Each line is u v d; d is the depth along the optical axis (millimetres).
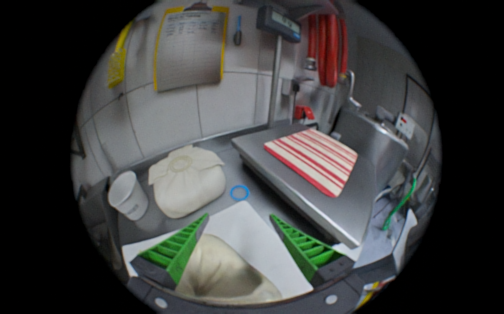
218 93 357
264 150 334
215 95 355
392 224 663
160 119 274
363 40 613
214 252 112
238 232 206
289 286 108
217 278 83
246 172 384
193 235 81
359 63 1068
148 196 246
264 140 383
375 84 1023
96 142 98
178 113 306
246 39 276
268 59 379
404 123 472
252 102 464
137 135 236
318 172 265
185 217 229
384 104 1036
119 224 121
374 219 886
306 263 51
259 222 229
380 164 677
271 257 164
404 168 772
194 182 218
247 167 404
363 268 175
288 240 86
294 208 260
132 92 160
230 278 84
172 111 289
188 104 313
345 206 183
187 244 65
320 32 265
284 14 171
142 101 201
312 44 362
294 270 137
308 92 659
